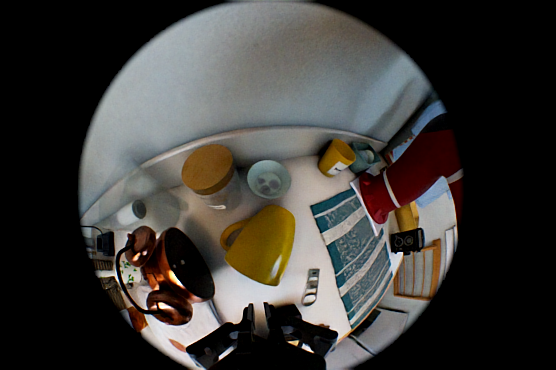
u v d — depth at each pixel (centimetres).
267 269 9.4
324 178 27.3
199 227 17.5
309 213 22.4
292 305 13.2
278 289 14.9
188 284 6.2
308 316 12.1
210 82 7.4
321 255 18.8
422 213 22.3
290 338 8.0
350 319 10.0
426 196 16.1
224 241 16.0
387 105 13.8
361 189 26.1
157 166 12.2
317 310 12.8
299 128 19.0
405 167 12.2
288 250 12.0
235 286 14.1
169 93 5.6
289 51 5.8
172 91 5.7
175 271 5.8
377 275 16.1
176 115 8.8
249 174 21.1
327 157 23.6
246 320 5.7
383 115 18.5
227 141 15.9
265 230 12.2
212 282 11.3
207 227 17.9
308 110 16.5
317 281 16.0
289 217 14.7
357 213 24.0
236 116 13.9
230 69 6.8
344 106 16.0
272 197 19.8
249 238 11.6
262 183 22.8
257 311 12.2
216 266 15.1
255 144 19.1
